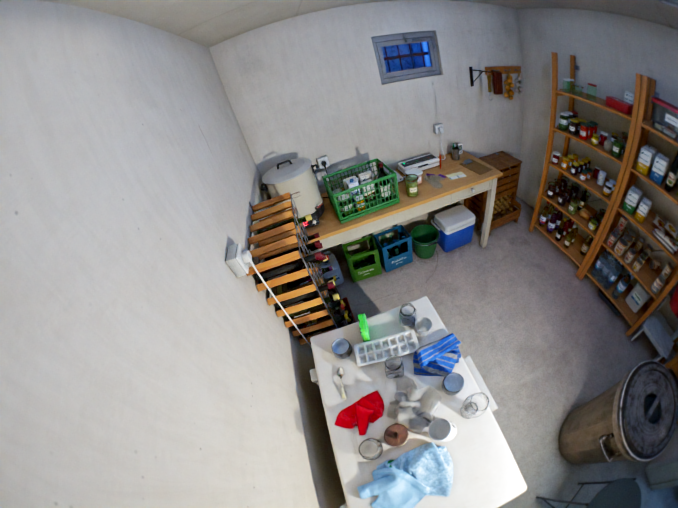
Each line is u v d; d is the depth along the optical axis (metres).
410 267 2.337
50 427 0.089
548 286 1.642
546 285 1.658
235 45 1.309
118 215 0.358
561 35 1.035
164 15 0.510
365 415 0.748
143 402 0.258
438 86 1.753
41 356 0.126
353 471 0.607
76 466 0.087
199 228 0.690
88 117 0.289
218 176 0.979
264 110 1.641
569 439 0.640
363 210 1.701
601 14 0.531
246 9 0.832
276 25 1.287
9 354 0.081
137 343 0.309
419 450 0.594
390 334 1.019
